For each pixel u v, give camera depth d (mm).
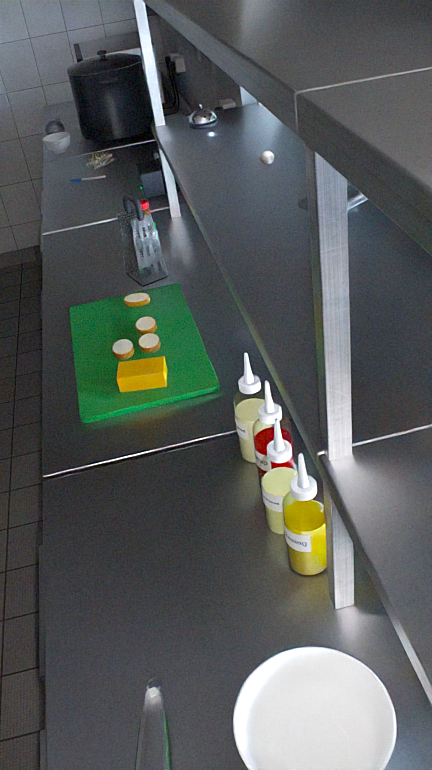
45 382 1578
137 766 835
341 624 979
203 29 922
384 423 861
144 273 1957
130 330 1684
